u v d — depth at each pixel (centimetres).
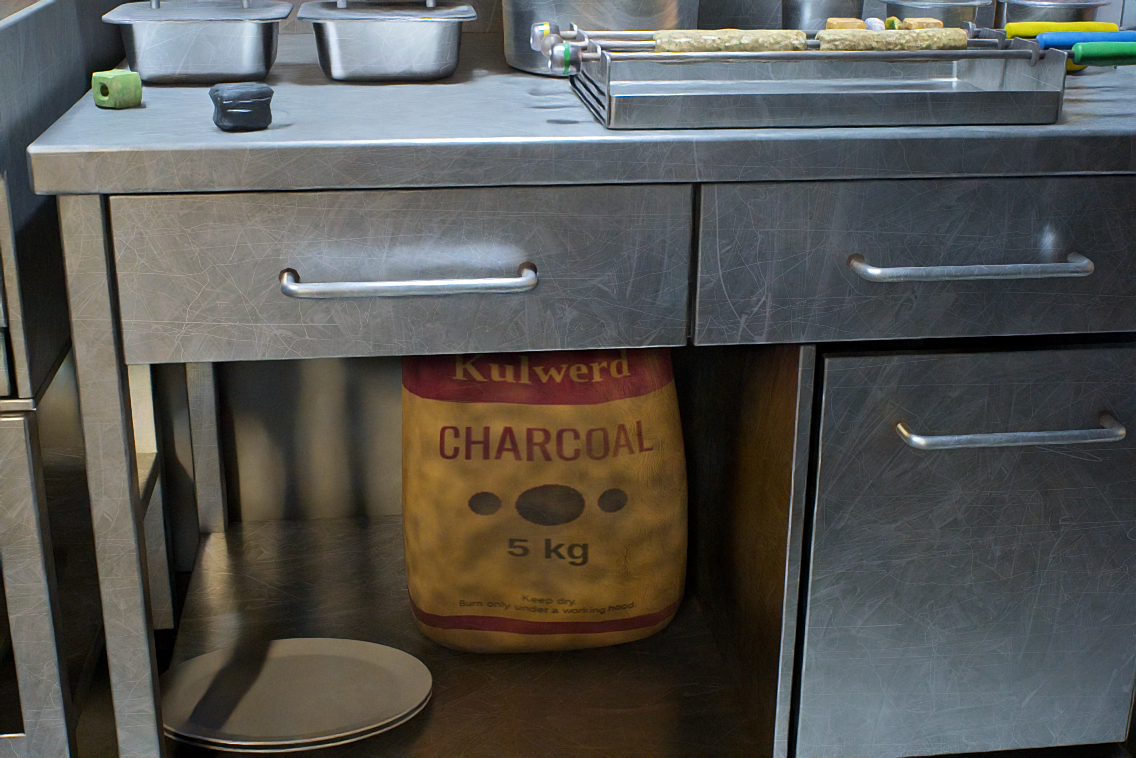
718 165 123.0
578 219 124.7
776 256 128.1
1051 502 141.7
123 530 129.1
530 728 157.2
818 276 129.2
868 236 128.5
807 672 144.8
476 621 167.5
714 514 171.7
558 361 157.3
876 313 131.1
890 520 140.1
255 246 122.0
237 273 122.6
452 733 156.1
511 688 164.5
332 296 119.8
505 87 144.8
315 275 123.5
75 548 169.3
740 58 126.8
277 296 123.7
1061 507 142.0
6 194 118.4
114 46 169.0
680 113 123.6
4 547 127.7
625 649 172.7
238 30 142.2
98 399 124.8
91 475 127.0
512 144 120.2
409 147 119.2
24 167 123.8
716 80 147.2
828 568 141.0
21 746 134.6
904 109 125.9
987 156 125.7
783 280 128.9
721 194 125.5
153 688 135.2
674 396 165.8
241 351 124.9
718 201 125.7
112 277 121.9
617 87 144.0
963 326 132.6
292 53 166.7
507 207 123.6
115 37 169.9
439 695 163.0
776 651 146.0
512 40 153.0
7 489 125.9
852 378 134.5
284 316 124.4
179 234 120.9
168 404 200.1
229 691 160.2
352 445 205.5
